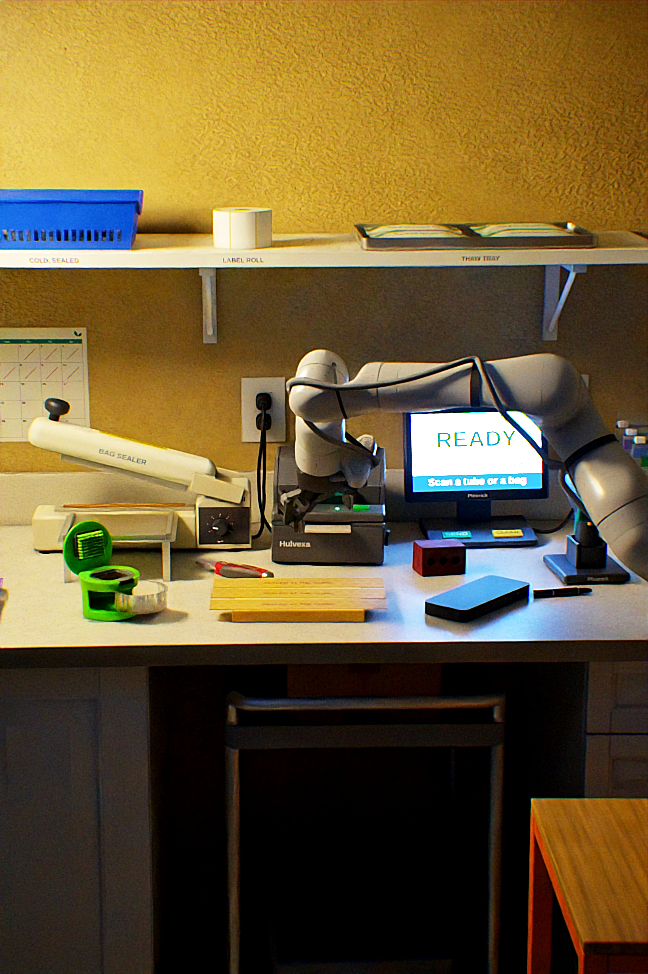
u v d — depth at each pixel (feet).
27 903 8.880
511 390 7.421
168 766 10.980
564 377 7.362
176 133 9.975
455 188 10.108
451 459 10.102
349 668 8.851
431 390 7.571
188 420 10.409
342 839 11.149
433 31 9.880
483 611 8.758
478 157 10.067
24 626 8.621
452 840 10.888
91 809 8.784
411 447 10.086
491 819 8.974
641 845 7.552
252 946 10.373
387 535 9.634
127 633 8.508
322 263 9.186
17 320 10.220
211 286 10.147
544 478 10.142
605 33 9.917
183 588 9.224
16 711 8.631
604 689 8.684
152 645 8.338
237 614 8.652
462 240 9.214
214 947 11.260
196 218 10.101
